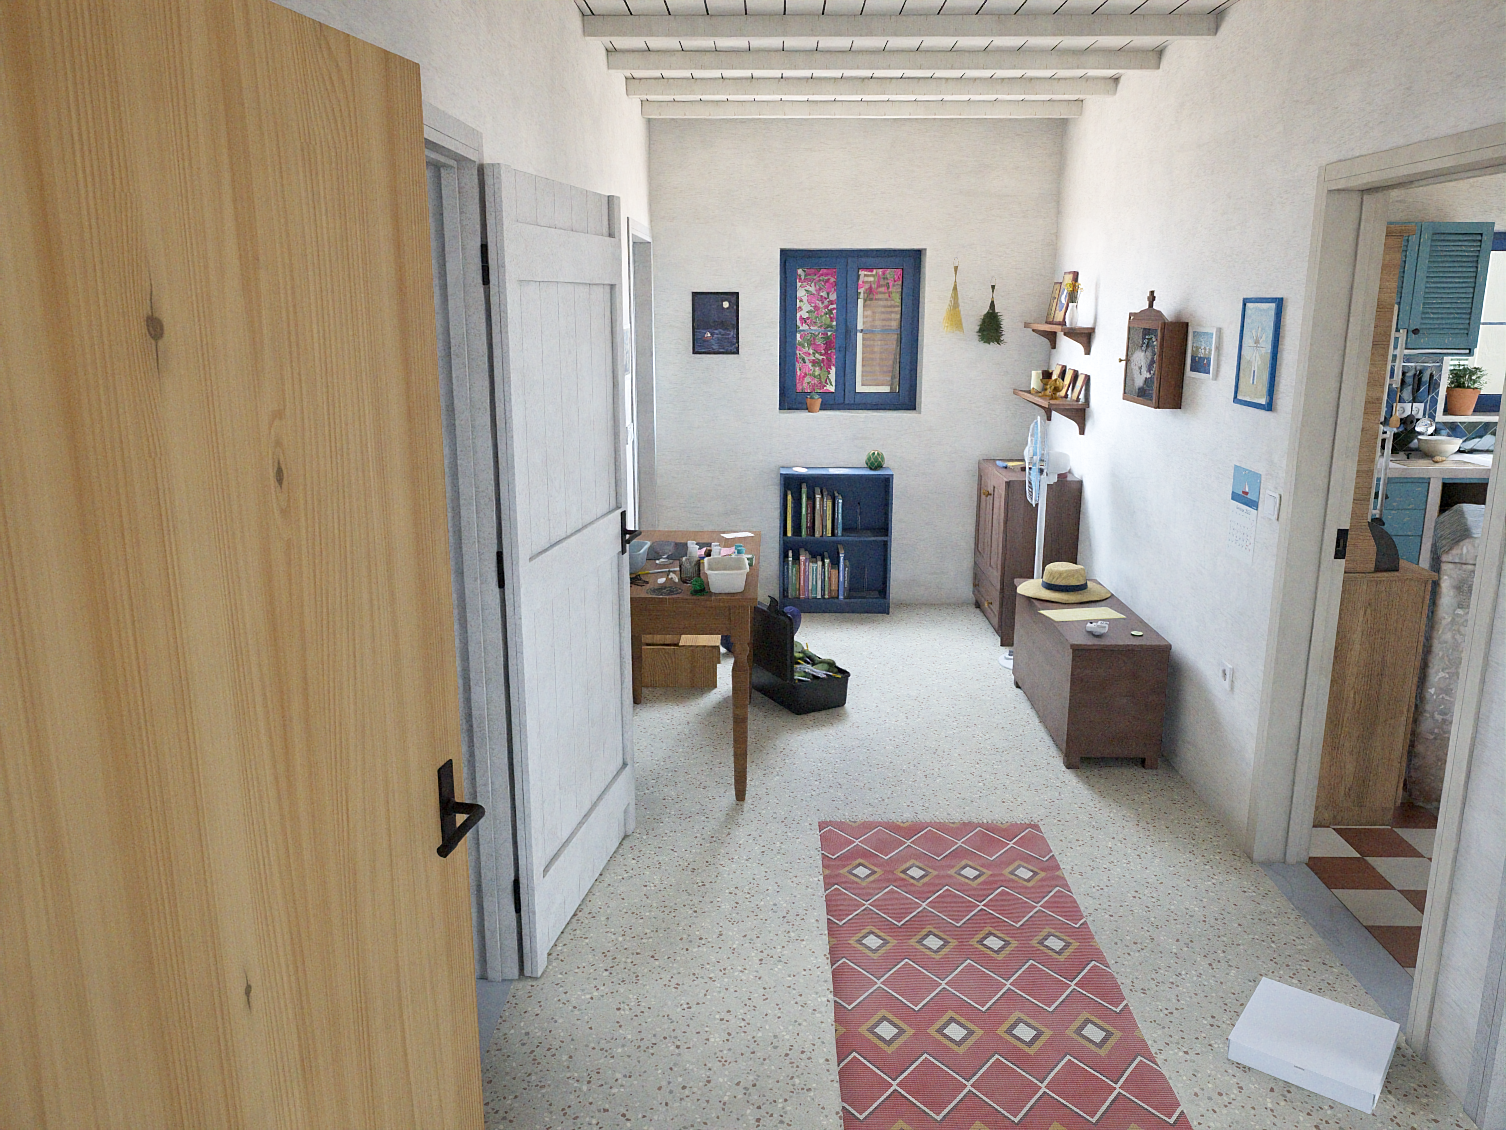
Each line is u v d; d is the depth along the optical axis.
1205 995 2.850
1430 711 3.816
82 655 0.914
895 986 2.877
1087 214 5.454
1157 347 4.153
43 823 0.882
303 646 1.221
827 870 3.461
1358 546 3.556
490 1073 2.559
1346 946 3.067
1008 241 6.048
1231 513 3.724
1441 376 6.167
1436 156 2.564
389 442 1.382
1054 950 3.037
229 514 1.088
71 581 0.899
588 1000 2.825
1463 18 2.486
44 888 0.886
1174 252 4.269
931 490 6.360
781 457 6.331
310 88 1.188
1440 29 2.571
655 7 3.787
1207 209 3.946
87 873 0.929
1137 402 4.377
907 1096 2.481
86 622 0.916
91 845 0.932
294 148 1.165
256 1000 1.165
